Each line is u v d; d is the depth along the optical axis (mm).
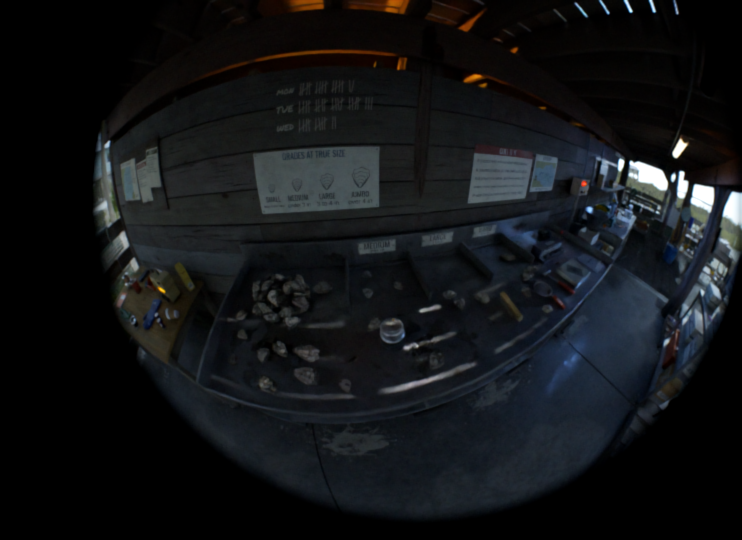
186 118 377
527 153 1179
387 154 867
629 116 1064
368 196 900
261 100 567
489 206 1206
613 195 1621
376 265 961
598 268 849
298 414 201
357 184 861
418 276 866
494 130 1025
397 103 800
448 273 956
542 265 971
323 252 855
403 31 647
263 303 512
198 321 618
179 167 425
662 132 795
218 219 621
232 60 399
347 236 930
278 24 429
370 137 813
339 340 510
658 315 672
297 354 390
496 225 1212
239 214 673
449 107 889
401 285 829
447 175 1014
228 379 172
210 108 447
